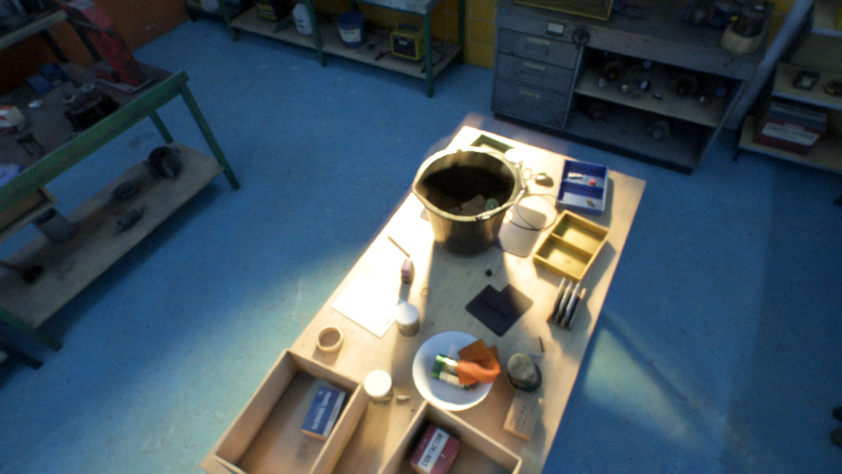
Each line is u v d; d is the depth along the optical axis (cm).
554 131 322.1
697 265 250.9
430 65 339.0
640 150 295.9
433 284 150.8
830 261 249.0
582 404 206.1
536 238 160.6
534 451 117.2
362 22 369.6
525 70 295.3
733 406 202.9
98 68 235.2
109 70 233.5
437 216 135.1
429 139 328.9
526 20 269.2
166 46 431.8
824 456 188.8
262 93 375.0
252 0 449.8
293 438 121.3
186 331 238.0
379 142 329.0
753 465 187.8
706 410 202.3
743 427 197.2
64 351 233.6
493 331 138.8
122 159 328.8
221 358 227.6
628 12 259.1
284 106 362.1
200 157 292.7
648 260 254.4
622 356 219.7
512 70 300.0
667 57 245.4
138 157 329.5
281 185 304.8
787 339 221.7
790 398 204.1
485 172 155.5
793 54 270.6
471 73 381.1
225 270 262.1
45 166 197.1
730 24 230.8
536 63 288.0
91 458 200.1
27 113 226.9
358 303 147.1
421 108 353.0
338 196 296.1
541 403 124.8
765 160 301.0
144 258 270.1
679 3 263.4
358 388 115.4
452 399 124.1
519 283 149.6
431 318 142.8
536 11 264.4
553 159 186.8
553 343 135.8
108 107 221.7
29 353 233.7
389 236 163.7
